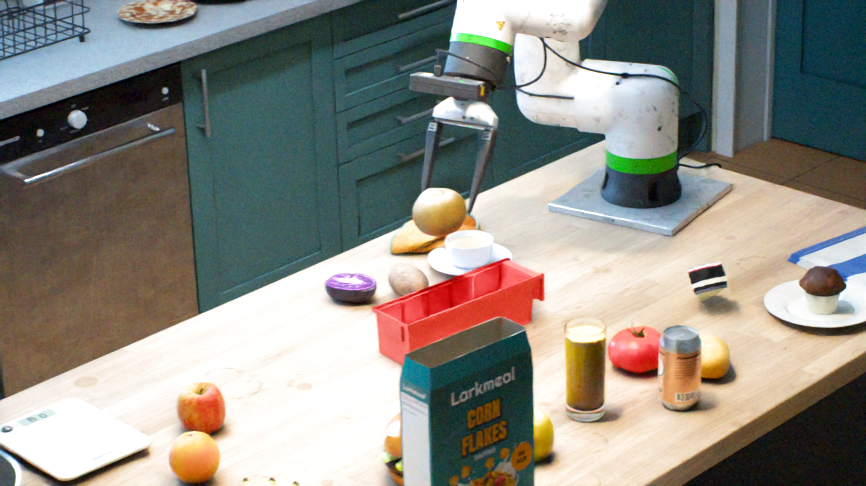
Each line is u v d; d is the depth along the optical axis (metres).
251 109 5.463
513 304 3.687
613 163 4.139
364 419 3.420
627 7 6.479
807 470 4.083
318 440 3.362
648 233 4.060
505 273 3.755
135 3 5.420
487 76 3.566
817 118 6.917
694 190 4.208
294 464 3.295
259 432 3.391
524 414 3.058
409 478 3.013
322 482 3.242
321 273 3.936
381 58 5.760
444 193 3.576
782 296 3.755
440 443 2.963
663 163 4.119
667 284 3.851
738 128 6.933
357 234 5.856
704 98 6.875
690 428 3.364
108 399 3.507
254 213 5.564
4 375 5.077
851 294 3.757
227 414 3.448
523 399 3.048
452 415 2.962
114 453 3.304
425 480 2.985
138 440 3.340
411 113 5.902
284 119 5.556
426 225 3.551
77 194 5.096
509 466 3.068
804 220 4.096
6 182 4.936
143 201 5.252
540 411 3.281
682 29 6.709
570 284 3.862
